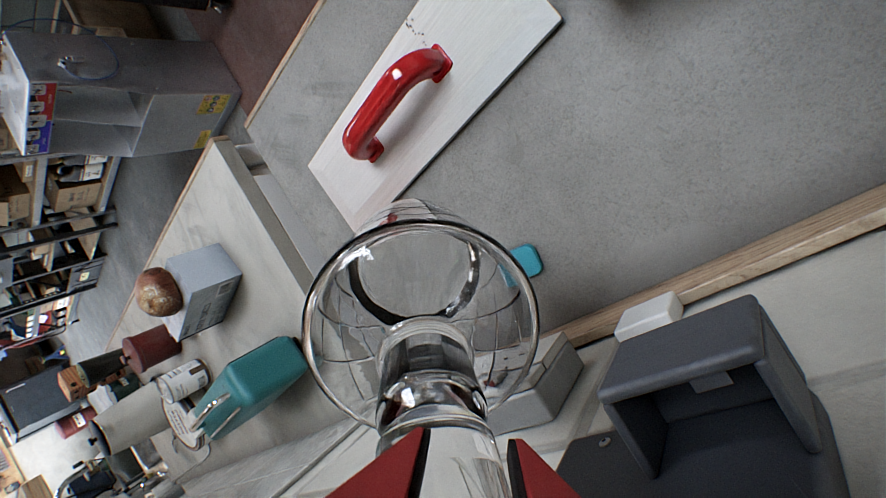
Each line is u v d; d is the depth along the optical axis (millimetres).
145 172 2937
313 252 854
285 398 953
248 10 1929
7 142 2521
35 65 1510
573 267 498
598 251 476
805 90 341
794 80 343
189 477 1523
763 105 359
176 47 1970
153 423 1250
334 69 604
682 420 204
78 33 2085
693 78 381
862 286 256
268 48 1929
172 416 1195
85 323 4898
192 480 1442
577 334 456
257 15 1907
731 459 163
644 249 449
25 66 1484
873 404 174
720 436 178
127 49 1794
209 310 915
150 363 1122
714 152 389
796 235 343
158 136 2039
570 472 220
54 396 5680
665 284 433
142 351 1098
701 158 396
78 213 3241
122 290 3866
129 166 3051
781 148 361
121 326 1437
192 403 1138
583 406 340
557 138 465
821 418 161
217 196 863
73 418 5754
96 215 3319
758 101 360
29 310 4075
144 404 1247
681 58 382
